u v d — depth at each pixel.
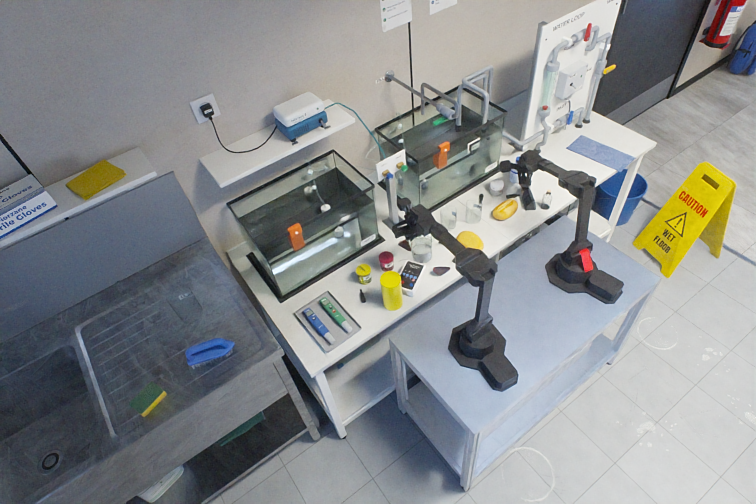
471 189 2.309
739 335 2.506
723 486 2.067
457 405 1.692
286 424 2.224
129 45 1.428
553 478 2.152
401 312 1.895
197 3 1.469
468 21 2.152
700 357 2.449
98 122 1.502
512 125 2.602
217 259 1.981
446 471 2.214
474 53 2.293
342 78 1.937
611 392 2.377
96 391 1.641
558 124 2.393
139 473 1.636
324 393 1.962
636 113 3.709
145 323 1.814
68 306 1.808
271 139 1.806
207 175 1.836
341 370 2.408
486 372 1.743
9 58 1.282
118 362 1.715
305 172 2.112
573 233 2.149
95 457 1.492
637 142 2.415
